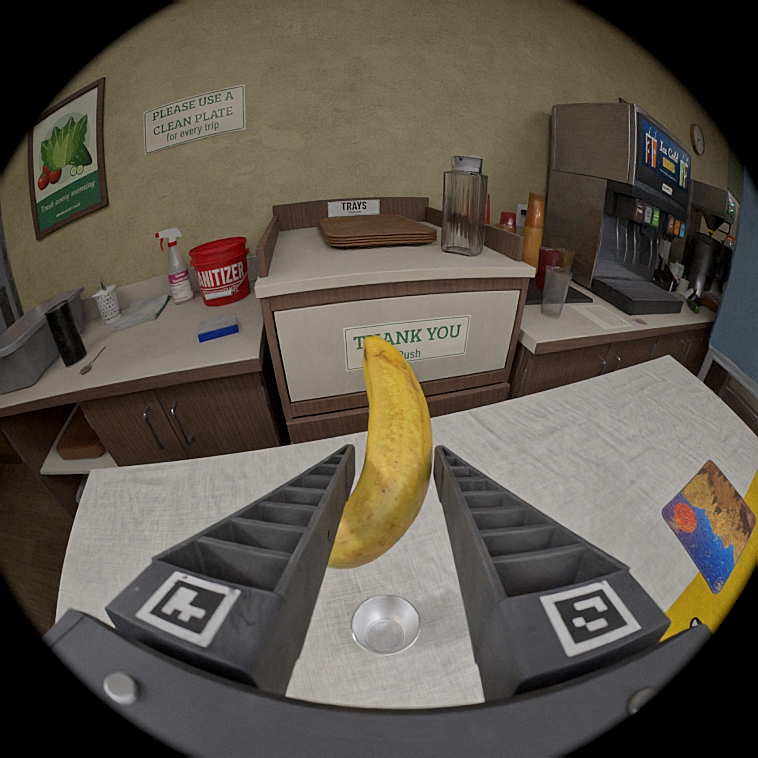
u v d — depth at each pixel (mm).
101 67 437
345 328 677
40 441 832
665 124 1011
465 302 710
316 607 357
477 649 57
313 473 135
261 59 704
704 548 304
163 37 482
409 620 304
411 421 174
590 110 756
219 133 845
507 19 677
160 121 728
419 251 757
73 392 605
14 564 667
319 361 707
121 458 805
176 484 516
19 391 592
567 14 600
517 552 81
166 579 52
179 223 1001
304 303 622
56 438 956
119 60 461
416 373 791
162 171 857
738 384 1971
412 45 772
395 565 414
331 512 111
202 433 832
